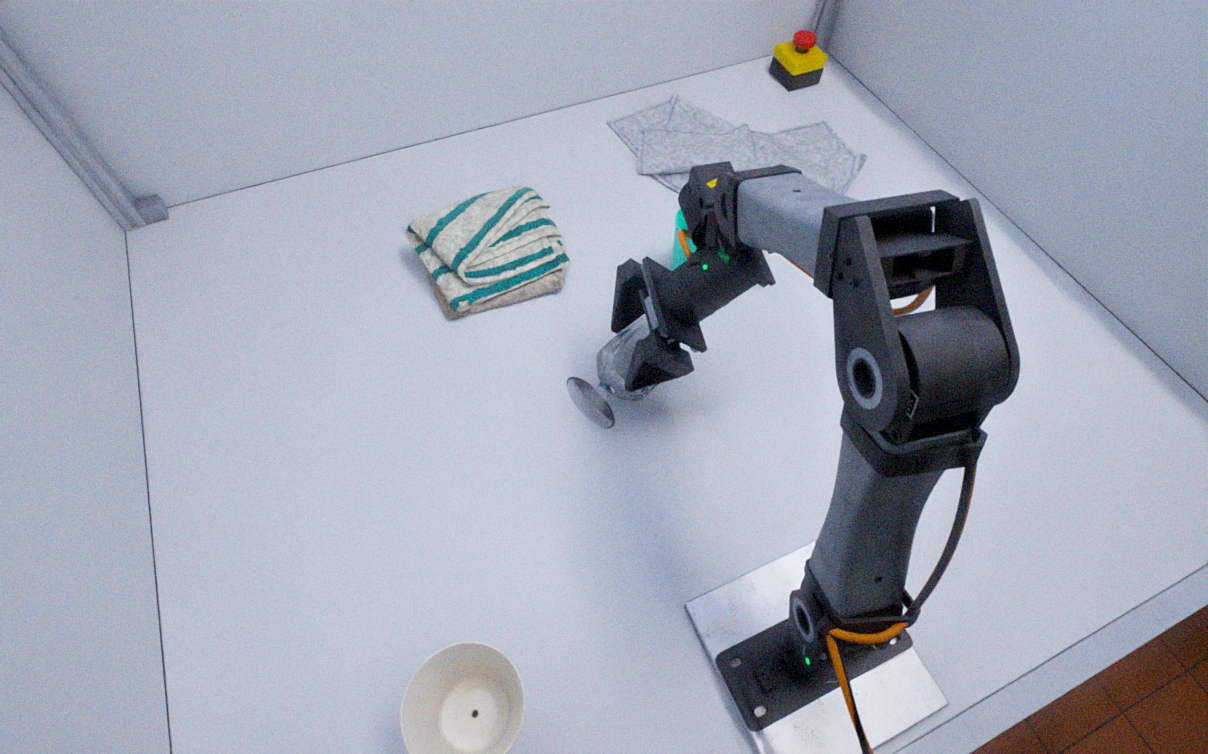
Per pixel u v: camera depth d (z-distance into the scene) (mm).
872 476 415
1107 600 690
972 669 649
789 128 1100
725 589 671
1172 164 776
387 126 1008
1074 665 657
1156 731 1337
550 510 725
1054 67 863
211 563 682
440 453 759
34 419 573
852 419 420
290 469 742
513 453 762
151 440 756
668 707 622
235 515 711
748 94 1155
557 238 902
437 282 849
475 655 555
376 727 605
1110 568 709
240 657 634
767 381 827
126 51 787
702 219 649
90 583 566
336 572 681
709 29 1119
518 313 874
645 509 729
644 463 760
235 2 794
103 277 810
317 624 653
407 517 716
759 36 1177
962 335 358
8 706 435
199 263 904
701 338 695
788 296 904
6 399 547
